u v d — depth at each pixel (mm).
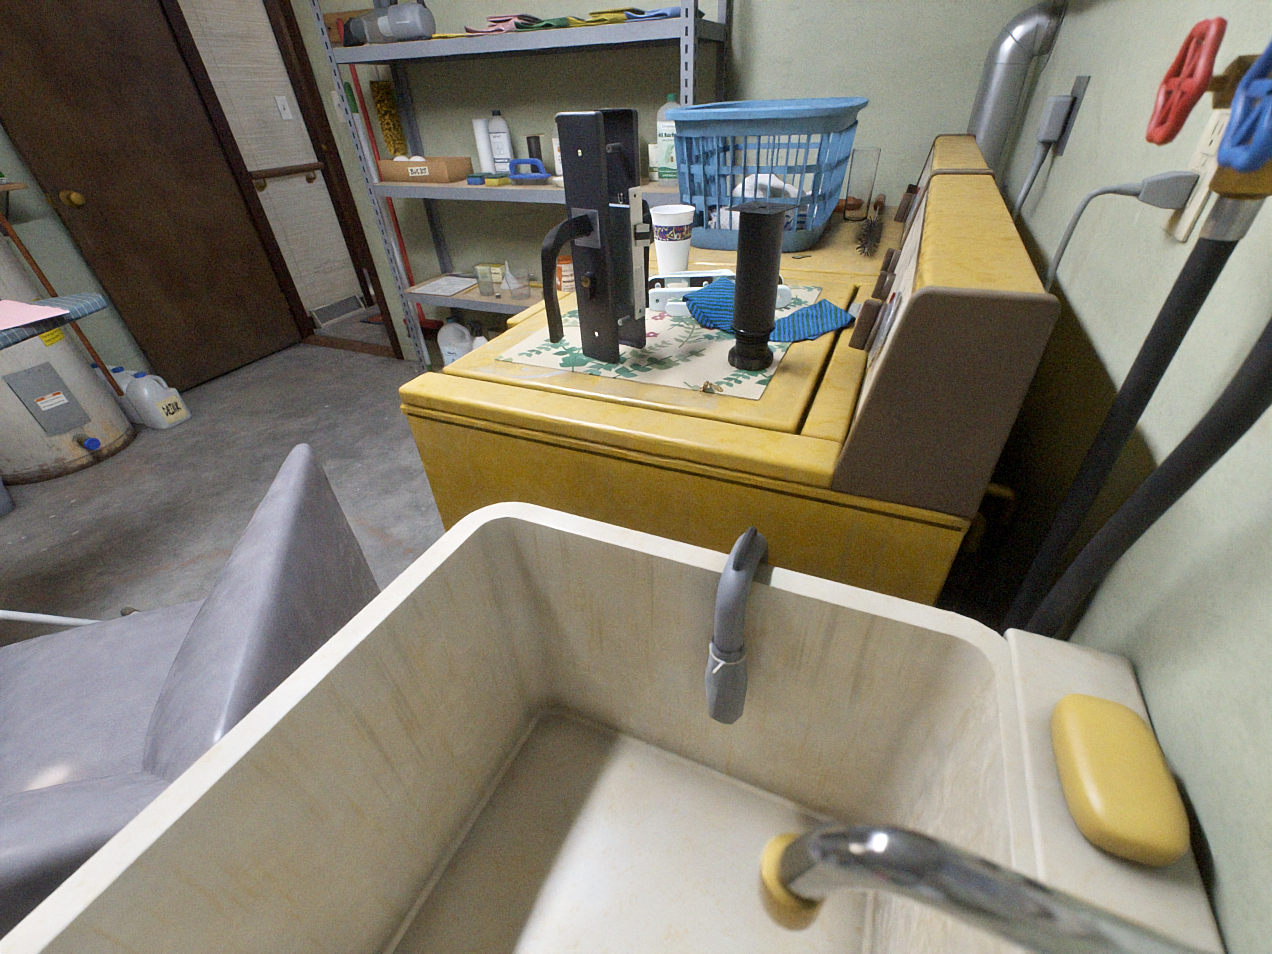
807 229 1158
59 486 2234
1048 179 1060
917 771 519
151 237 2662
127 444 2481
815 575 596
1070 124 970
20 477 2234
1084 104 928
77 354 2305
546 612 649
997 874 156
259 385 2969
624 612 590
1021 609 518
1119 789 310
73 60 2312
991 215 622
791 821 632
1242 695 309
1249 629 315
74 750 771
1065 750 338
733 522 601
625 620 597
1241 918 279
